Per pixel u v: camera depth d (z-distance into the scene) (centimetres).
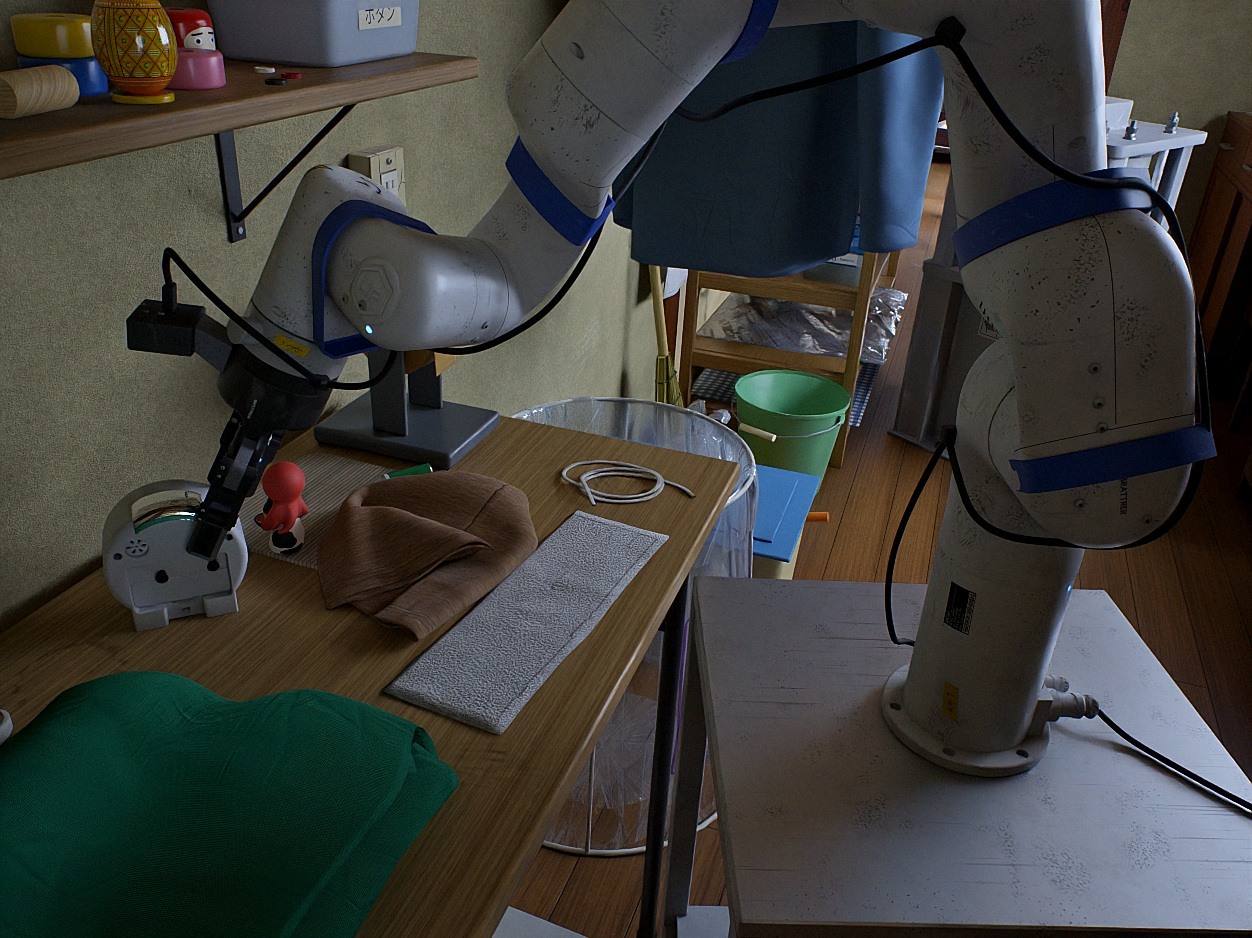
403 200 118.2
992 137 55.7
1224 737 176.4
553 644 77.4
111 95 61.3
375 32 84.6
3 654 73.5
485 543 83.7
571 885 142.1
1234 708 183.5
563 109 56.3
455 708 70.5
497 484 91.3
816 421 229.8
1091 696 76.7
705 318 307.8
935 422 276.4
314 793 59.2
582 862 145.8
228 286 96.7
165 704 62.6
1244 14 357.1
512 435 109.7
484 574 82.7
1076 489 56.4
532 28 148.1
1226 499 256.2
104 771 58.2
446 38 125.7
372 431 104.3
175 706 62.7
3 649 74.0
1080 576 220.5
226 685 71.7
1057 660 86.3
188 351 69.0
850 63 152.8
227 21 80.1
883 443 275.4
